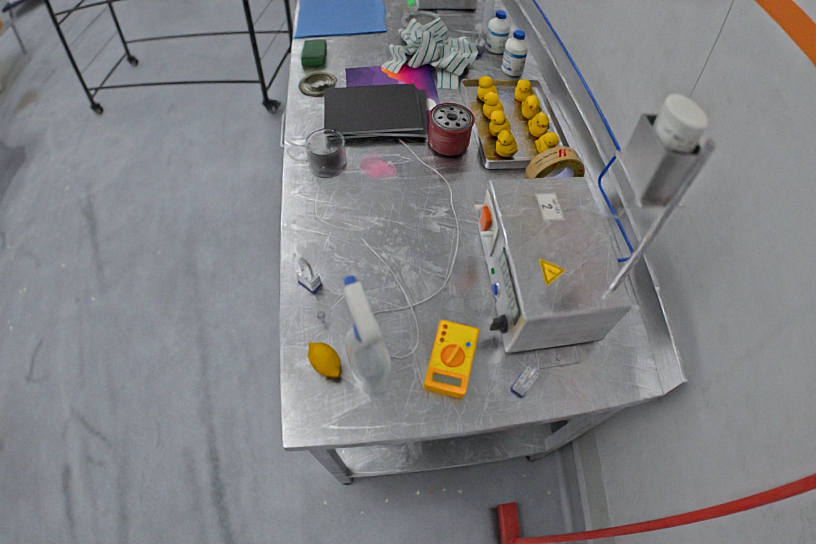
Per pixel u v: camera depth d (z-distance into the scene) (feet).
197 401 5.499
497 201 2.764
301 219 3.300
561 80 3.745
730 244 2.270
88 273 6.351
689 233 2.683
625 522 3.559
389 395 2.724
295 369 2.793
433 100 3.893
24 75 9.346
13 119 8.398
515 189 2.808
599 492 4.099
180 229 6.704
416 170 3.511
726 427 2.318
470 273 3.102
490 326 2.782
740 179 2.101
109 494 4.852
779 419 1.837
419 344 2.873
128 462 5.074
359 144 3.639
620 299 2.462
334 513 4.917
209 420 5.392
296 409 2.679
